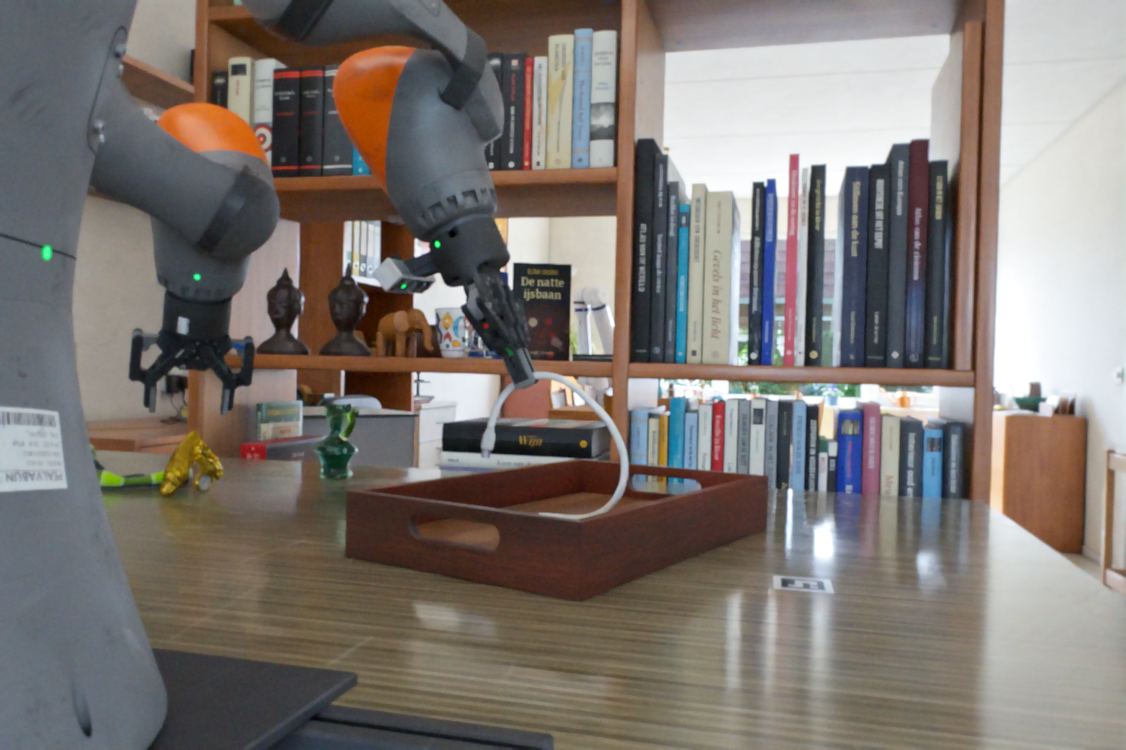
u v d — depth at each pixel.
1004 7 1.330
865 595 0.713
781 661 0.545
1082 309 5.386
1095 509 5.062
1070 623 0.646
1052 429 5.268
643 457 1.486
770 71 4.810
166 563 0.765
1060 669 0.543
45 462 0.295
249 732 0.335
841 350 1.401
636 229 1.482
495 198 0.921
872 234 1.388
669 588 0.720
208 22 1.676
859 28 1.635
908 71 4.757
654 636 0.590
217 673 0.397
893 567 0.819
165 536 0.880
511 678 0.504
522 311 0.964
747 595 0.704
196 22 1.677
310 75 1.631
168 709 0.355
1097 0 3.810
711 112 5.600
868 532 0.998
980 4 1.376
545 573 0.689
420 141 0.872
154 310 3.412
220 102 1.680
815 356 1.413
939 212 1.369
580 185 1.513
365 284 4.106
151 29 3.356
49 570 0.287
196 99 1.678
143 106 3.326
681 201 1.506
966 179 1.347
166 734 0.331
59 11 0.286
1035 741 0.434
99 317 3.143
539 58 1.522
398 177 0.886
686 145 6.437
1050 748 0.426
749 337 1.437
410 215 0.895
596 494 1.114
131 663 0.318
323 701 0.374
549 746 0.348
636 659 0.542
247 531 0.916
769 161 6.863
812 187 1.416
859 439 1.399
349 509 0.805
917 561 0.848
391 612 0.631
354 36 0.790
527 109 1.528
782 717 0.456
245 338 1.105
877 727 0.446
